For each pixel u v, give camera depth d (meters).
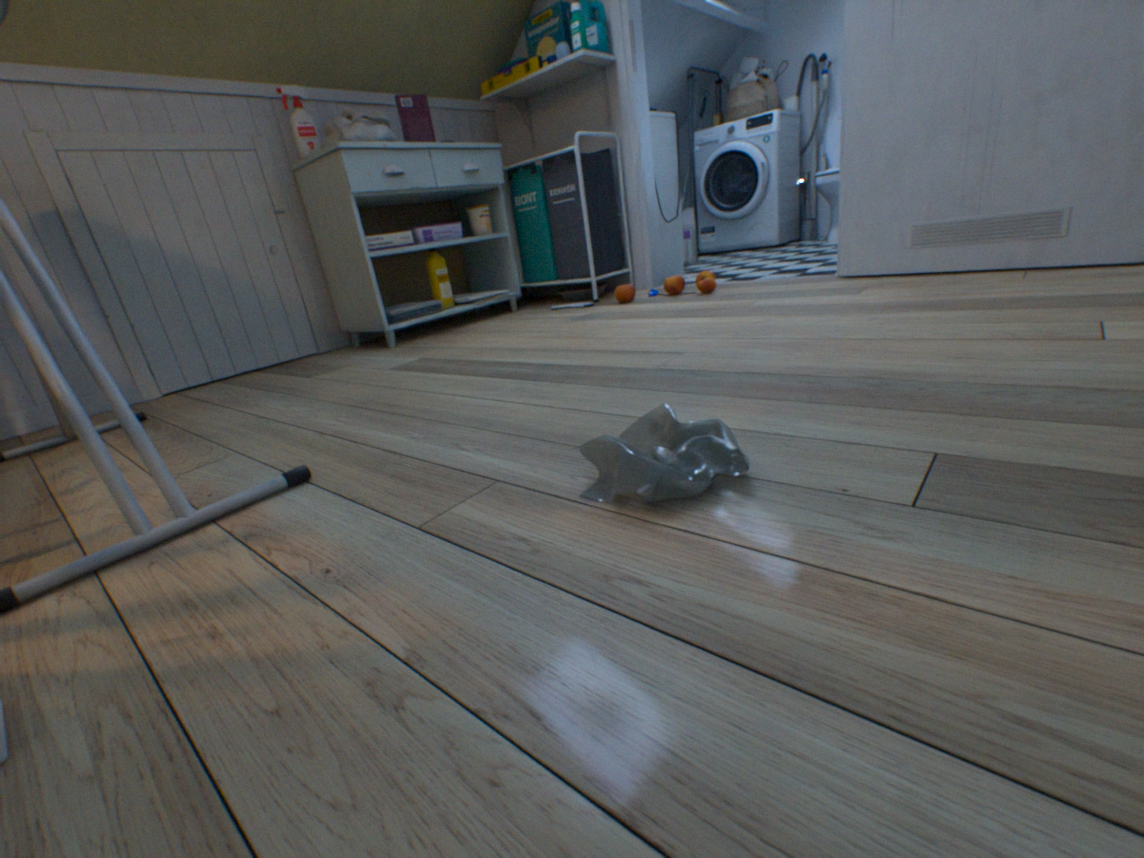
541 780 0.333
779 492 0.613
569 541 0.586
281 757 0.380
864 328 1.248
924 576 0.448
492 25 2.436
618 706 0.376
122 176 1.755
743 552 0.519
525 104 2.702
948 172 1.643
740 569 0.495
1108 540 0.454
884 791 0.296
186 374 1.956
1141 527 0.462
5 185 1.574
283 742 0.392
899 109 1.683
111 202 1.745
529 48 2.459
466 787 0.337
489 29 2.444
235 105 1.978
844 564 0.478
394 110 2.440
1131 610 0.383
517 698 0.396
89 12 1.559
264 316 2.128
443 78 2.513
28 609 0.635
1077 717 0.317
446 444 0.950
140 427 0.810
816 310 1.523
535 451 0.851
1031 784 0.287
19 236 0.893
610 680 0.398
